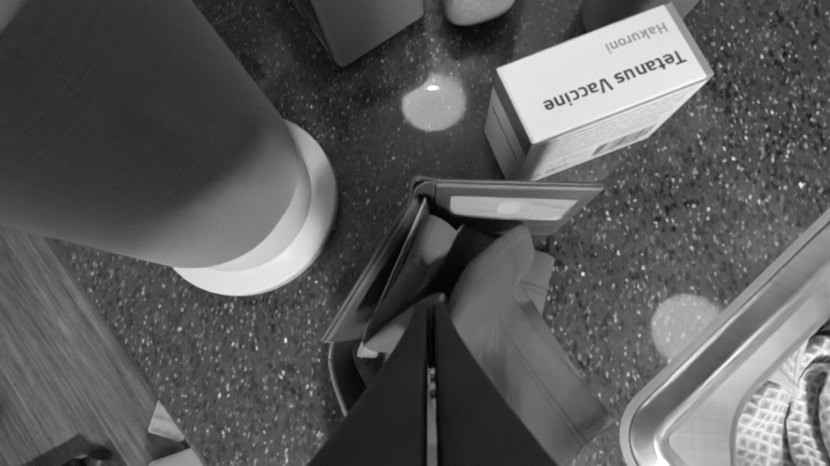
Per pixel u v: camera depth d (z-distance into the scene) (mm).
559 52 197
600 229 245
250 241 200
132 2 101
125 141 112
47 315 1234
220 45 148
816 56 255
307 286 253
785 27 260
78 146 103
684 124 253
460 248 233
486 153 260
